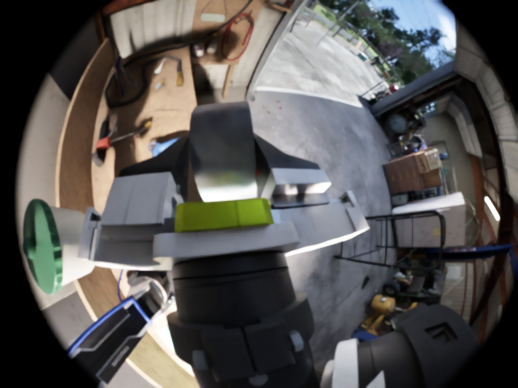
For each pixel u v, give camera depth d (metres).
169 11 0.276
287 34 2.389
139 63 0.295
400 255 2.739
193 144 0.094
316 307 1.483
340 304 1.656
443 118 3.586
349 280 1.779
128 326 0.099
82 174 0.182
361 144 2.438
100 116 0.239
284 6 0.414
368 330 1.692
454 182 4.037
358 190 2.118
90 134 0.209
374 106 2.969
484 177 1.929
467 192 3.304
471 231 3.096
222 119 0.099
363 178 2.247
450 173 4.179
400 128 2.905
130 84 0.294
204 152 0.098
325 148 1.922
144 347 0.163
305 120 1.855
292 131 1.715
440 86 1.400
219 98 1.371
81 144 0.168
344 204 0.096
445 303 2.653
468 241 3.250
